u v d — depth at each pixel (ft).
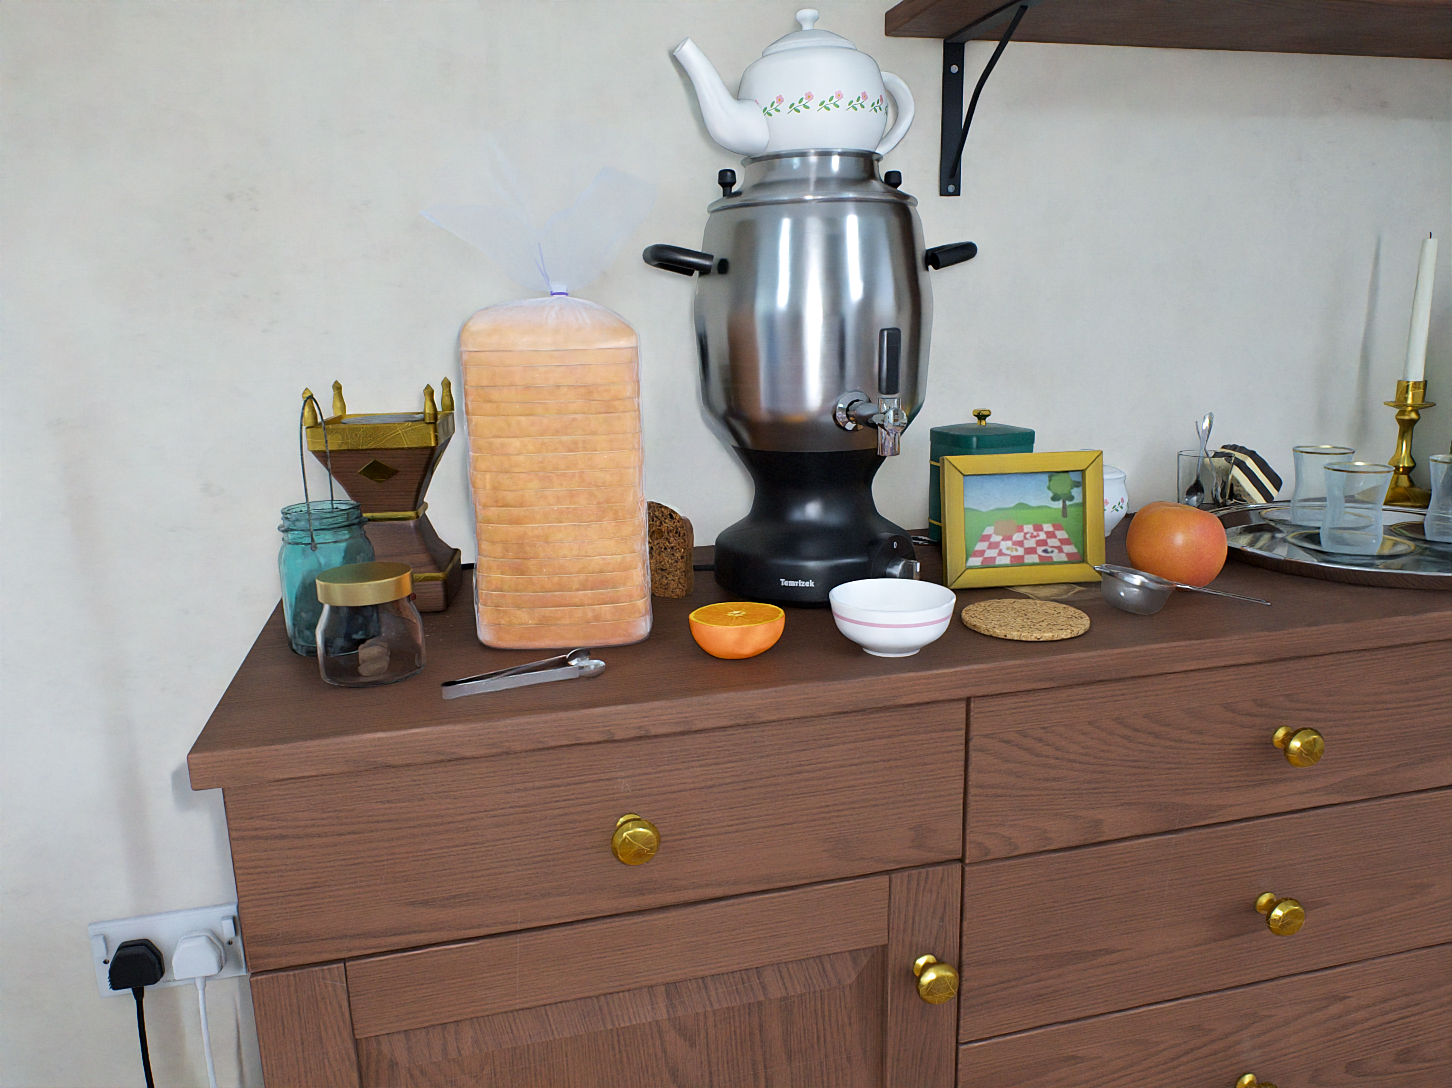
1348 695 2.842
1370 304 4.347
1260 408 4.324
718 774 2.422
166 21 3.088
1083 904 2.771
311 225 3.300
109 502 3.328
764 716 2.364
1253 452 4.036
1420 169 4.266
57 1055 3.668
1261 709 2.778
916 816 2.581
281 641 2.780
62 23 3.026
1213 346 4.205
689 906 2.484
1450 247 4.385
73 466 3.281
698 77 2.661
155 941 3.635
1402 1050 3.201
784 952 2.573
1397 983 3.132
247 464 3.405
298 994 2.285
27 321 3.165
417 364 3.469
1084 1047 2.880
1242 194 4.090
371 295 3.388
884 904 2.615
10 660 3.356
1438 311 4.440
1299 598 2.954
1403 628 2.775
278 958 2.256
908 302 2.735
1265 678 2.759
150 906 3.636
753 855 2.491
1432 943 3.132
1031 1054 2.838
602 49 3.400
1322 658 2.792
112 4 3.046
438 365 3.486
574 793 2.343
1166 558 2.956
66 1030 3.657
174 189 3.186
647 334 3.635
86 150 3.108
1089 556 3.129
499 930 2.370
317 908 2.253
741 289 2.714
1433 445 4.587
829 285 2.644
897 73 3.654
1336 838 2.944
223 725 2.214
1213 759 2.774
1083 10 3.341
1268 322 4.244
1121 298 4.057
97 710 3.454
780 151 2.722
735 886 2.497
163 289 3.237
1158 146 3.958
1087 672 2.556
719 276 2.772
